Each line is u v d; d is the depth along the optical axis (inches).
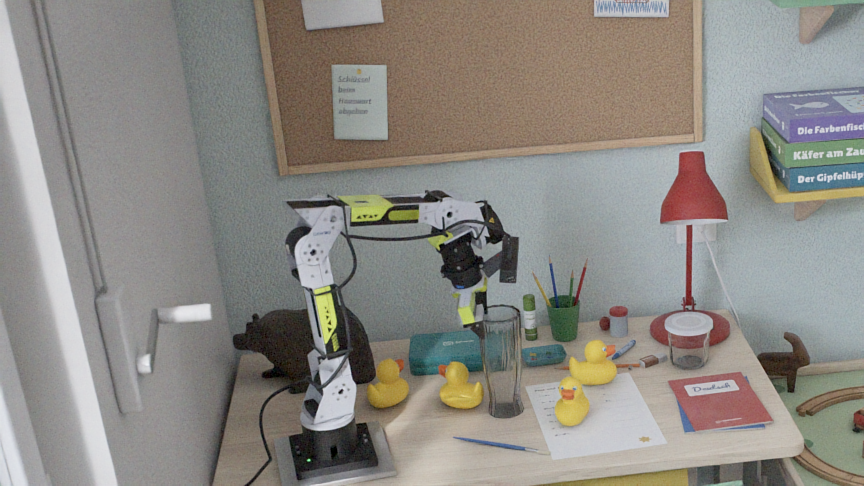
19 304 62.41
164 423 80.17
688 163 97.97
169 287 85.73
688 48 103.18
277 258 106.29
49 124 61.50
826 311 116.10
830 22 104.43
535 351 106.37
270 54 98.39
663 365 104.15
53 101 62.54
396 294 109.26
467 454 92.70
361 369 102.50
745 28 103.62
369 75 100.32
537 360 104.23
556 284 111.04
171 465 80.94
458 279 91.40
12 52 57.25
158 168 85.89
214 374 99.25
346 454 90.98
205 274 99.64
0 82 57.74
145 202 80.94
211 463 94.35
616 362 104.93
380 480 89.94
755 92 106.11
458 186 105.90
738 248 112.08
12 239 60.96
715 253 111.97
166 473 79.31
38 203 60.40
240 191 103.36
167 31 93.59
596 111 104.35
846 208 111.93
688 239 105.47
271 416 98.84
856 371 117.60
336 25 98.12
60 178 62.52
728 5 102.59
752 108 106.68
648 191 108.54
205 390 94.90
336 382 88.97
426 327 111.00
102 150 71.29
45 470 66.50
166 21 93.56
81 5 69.60
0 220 60.48
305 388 101.89
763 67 105.27
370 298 109.07
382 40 99.34
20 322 62.82
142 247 78.89
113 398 68.50
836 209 111.83
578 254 110.12
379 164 103.42
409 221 87.28
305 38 98.41
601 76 103.14
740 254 112.36
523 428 95.78
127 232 75.36
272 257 106.19
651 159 107.34
